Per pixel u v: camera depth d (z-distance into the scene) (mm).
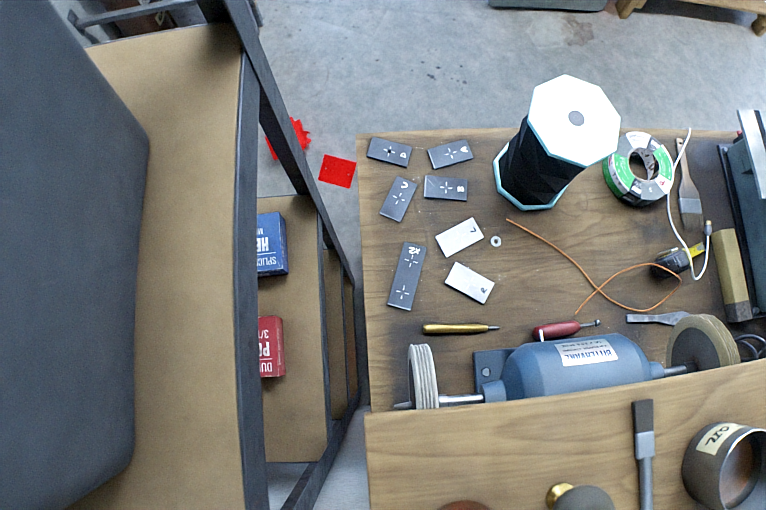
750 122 678
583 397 294
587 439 288
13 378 150
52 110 178
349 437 1054
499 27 1914
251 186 327
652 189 773
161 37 317
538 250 794
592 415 291
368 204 810
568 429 290
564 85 609
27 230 164
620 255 792
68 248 196
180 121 302
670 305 774
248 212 316
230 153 296
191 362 270
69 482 179
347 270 1331
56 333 184
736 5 1754
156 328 274
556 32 1914
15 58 148
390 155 823
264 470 297
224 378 268
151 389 266
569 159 587
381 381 751
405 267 783
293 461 649
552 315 772
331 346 1095
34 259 169
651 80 1872
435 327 753
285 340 685
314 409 665
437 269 788
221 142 298
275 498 606
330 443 652
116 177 246
